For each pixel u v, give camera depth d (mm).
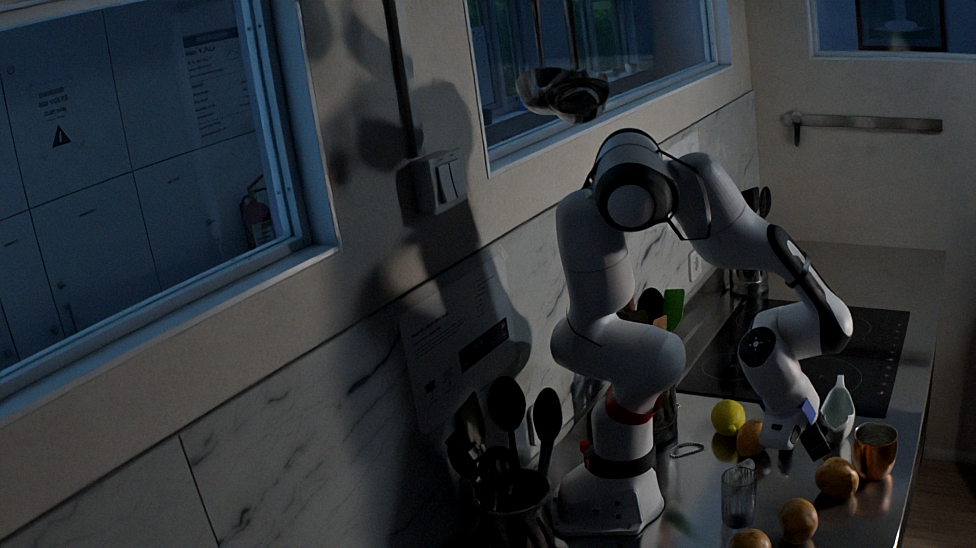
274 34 1002
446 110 1253
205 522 896
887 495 1387
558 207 1271
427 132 1218
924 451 2786
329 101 1038
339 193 1070
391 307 1166
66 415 744
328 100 1036
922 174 2478
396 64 1143
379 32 1106
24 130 2791
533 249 1491
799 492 1458
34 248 2885
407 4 1150
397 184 1169
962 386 2632
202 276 972
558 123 1663
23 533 688
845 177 2640
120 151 3200
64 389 740
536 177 1499
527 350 1501
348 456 1108
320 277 1053
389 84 1135
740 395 1839
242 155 3960
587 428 1693
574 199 1253
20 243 2827
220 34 3744
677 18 7977
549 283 1552
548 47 6441
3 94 2687
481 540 1375
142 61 3238
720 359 2026
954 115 2344
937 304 2124
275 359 995
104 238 3173
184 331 872
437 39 1218
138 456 819
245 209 3895
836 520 1355
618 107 1880
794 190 2762
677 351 1315
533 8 1089
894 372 1805
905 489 1391
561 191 1584
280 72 1019
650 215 1152
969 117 2316
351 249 1099
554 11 6483
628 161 1163
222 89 3800
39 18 718
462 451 1243
